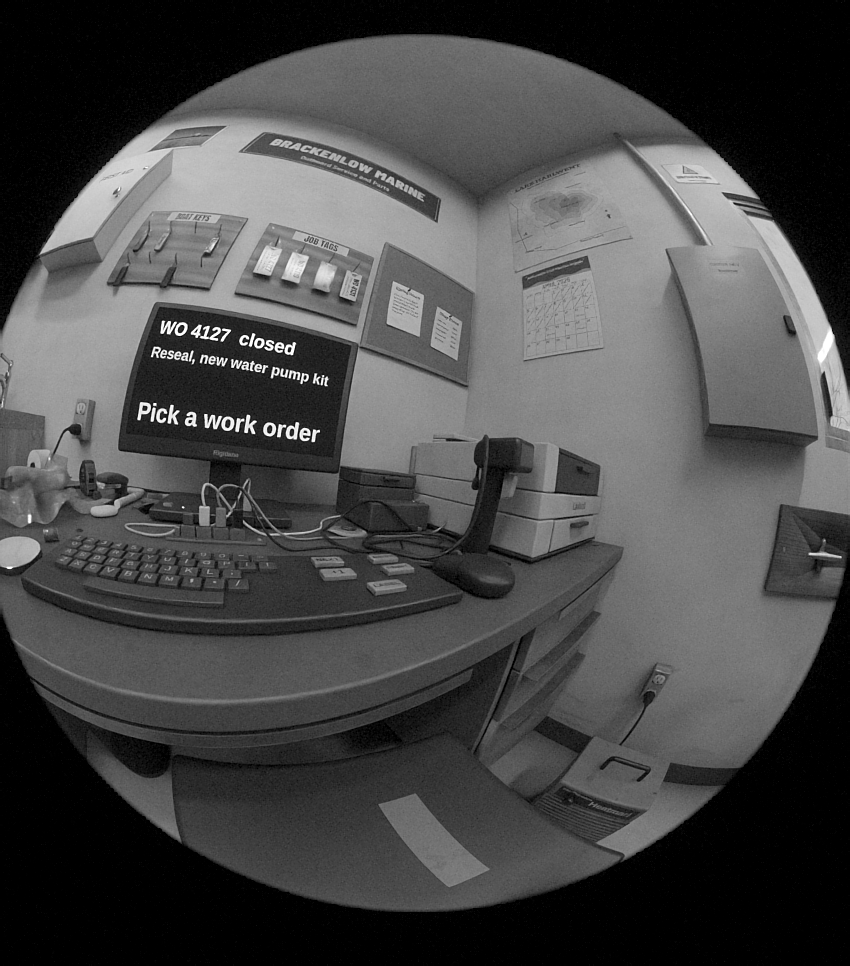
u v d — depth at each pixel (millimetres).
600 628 569
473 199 1051
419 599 232
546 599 276
